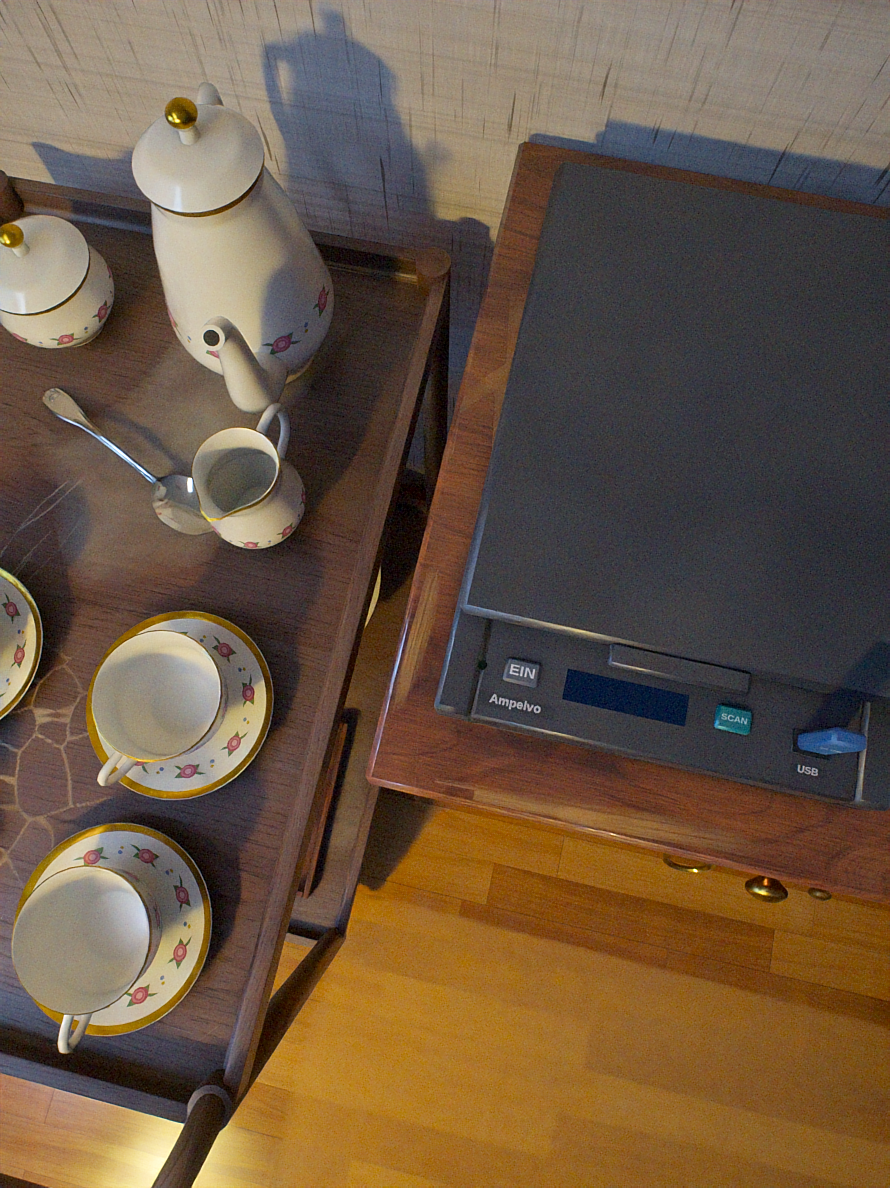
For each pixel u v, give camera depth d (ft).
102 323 2.074
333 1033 3.847
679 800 1.493
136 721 1.832
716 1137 3.701
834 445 1.494
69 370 2.149
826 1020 3.814
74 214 2.265
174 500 2.039
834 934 3.909
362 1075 3.799
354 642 1.890
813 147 1.768
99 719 1.708
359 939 3.952
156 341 2.165
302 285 1.770
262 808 1.855
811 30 1.522
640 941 3.922
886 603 1.417
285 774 1.874
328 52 1.824
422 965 3.916
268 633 1.958
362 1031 3.847
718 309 1.571
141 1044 1.735
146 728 1.838
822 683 1.385
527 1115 3.742
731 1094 3.744
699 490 1.477
